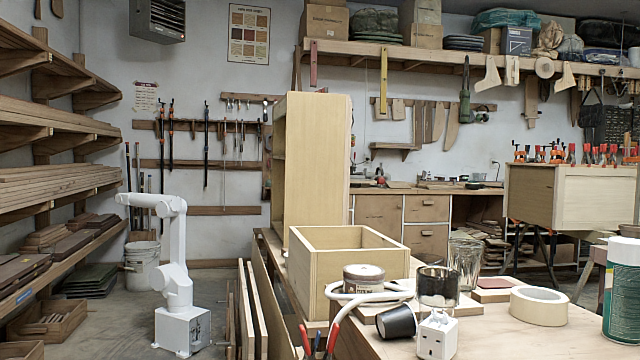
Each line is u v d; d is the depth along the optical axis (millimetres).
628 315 732
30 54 2147
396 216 3865
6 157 2536
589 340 752
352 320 815
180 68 3987
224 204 3988
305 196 1943
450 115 4624
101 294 3272
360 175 4188
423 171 4234
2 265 2003
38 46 2077
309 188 1945
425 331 656
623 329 737
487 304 924
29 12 2806
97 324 2756
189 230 4107
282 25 4181
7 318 2572
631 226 2339
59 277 3379
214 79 4066
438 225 3976
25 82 2763
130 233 3820
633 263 727
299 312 1214
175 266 2526
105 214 3656
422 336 660
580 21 4735
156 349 2432
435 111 4585
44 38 2859
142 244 3654
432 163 4662
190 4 3969
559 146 5033
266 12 4132
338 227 1540
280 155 2334
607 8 4313
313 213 1957
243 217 4220
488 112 4671
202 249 4148
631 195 2937
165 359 2319
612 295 750
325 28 3703
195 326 2393
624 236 2296
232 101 4012
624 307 735
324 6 3685
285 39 4197
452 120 4633
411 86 4542
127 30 3859
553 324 809
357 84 4401
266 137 4124
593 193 2887
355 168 4107
